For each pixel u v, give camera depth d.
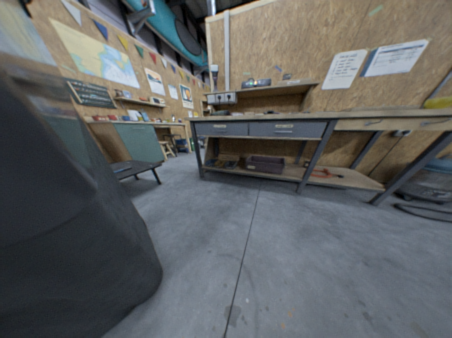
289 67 1.027
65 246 0.143
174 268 0.517
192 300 0.421
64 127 0.155
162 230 0.707
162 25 1.789
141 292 0.354
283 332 0.356
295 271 0.506
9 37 0.125
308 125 0.785
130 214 0.394
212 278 0.483
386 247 0.607
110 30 1.462
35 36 0.230
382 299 0.424
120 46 1.577
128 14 1.595
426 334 0.352
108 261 0.207
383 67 0.865
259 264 0.532
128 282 0.278
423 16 0.716
